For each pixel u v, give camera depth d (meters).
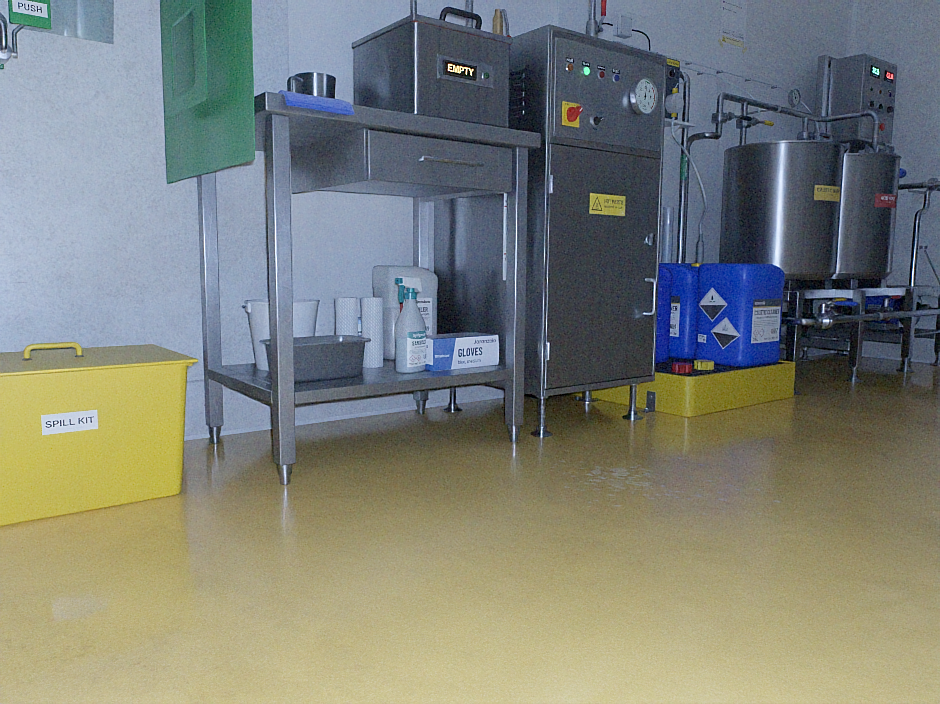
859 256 3.401
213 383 2.083
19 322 1.889
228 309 2.214
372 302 2.086
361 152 1.793
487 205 2.309
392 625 1.063
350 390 1.796
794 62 3.931
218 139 1.678
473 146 1.955
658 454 2.032
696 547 1.366
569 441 2.172
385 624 1.066
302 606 1.119
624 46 2.235
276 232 1.643
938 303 3.880
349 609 1.111
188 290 2.138
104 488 1.545
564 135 2.116
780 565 1.287
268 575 1.229
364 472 1.835
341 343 1.877
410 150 1.839
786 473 1.857
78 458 1.505
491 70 2.035
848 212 3.388
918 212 3.766
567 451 2.056
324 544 1.365
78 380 1.482
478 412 2.583
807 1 3.949
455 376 1.987
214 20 1.649
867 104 3.819
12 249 1.865
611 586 1.197
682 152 3.279
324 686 0.909
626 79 2.249
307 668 0.949
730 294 2.777
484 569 1.260
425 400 2.538
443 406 2.686
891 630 1.060
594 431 2.305
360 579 1.216
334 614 1.095
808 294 3.228
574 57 2.110
